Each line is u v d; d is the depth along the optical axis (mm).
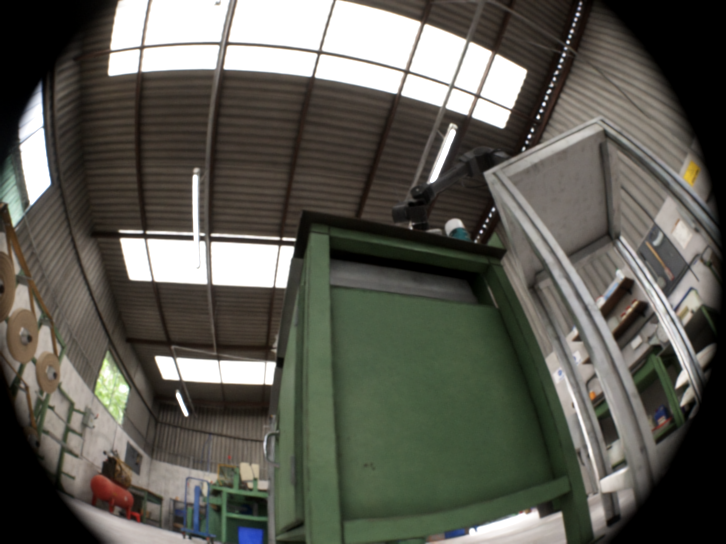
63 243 3071
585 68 2974
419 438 539
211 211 4302
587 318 410
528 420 610
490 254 945
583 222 828
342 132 3957
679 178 384
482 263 912
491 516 403
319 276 701
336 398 562
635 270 733
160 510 5252
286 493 540
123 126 3120
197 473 6811
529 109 4055
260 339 6569
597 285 2994
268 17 2721
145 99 2992
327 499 389
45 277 2638
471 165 1106
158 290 5102
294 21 2825
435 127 3097
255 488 4443
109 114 2910
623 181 2626
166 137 3417
